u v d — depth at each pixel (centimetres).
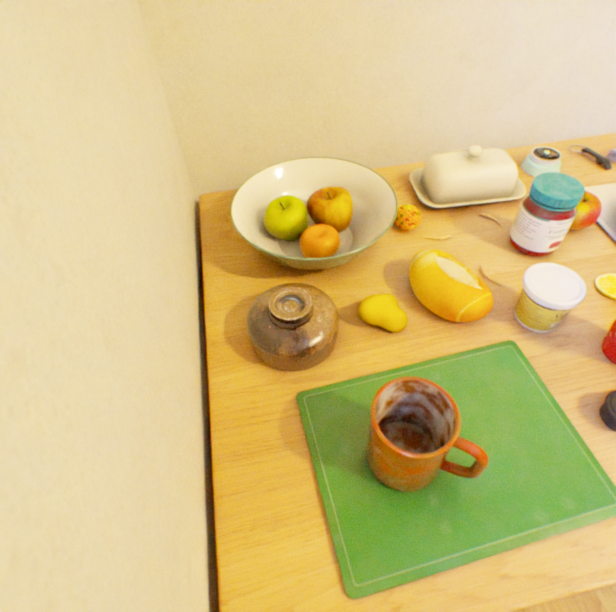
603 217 69.9
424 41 70.4
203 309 68.6
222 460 47.2
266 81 70.2
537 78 79.1
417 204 75.1
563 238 63.2
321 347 51.8
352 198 71.8
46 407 18.8
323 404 50.3
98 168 31.1
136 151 43.2
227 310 61.1
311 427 48.6
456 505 42.6
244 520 43.1
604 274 62.3
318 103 74.6
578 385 51.3
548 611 61.2
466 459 45.5
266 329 52.1
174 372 42.6
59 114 25.9
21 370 17.5
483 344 55.6
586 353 54.1
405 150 84.9
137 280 35.7
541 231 61.3
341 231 68.5
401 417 47.1
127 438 27.4
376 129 80.4
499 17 69.9
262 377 53.8
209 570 42.6
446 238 68.6
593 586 38.5
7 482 15.5
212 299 62.6
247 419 50.2
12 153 19.8
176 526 34.4
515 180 72.4
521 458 45.3
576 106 85.1
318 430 48.3
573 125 88.3
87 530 20.5
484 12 68.9
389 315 55.7
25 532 16.0
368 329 57.9
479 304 54.5
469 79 76.7
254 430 49.3
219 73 67.9
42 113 23.6
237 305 61.6
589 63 78.9
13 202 19.1
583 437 47.2
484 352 54.1
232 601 38.8
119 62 42.8
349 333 57.6
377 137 81.6
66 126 26.6
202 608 37.7
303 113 75.4
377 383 51.8
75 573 18.8
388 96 76.1
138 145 44.5
